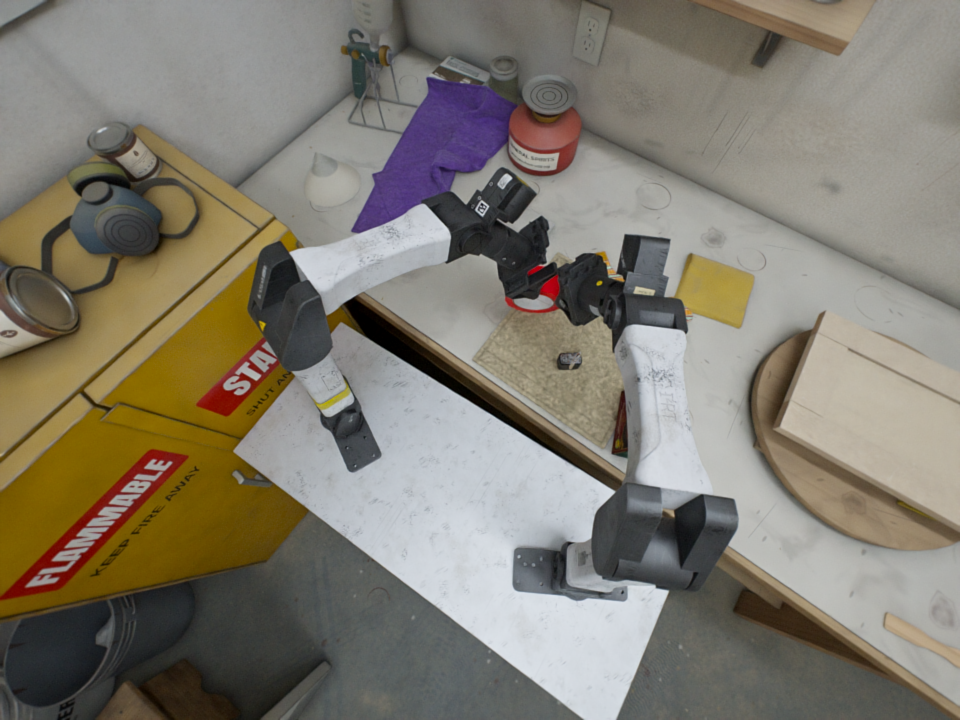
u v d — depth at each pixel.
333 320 0.964
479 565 0.723
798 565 0.701
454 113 1.121
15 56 0.637
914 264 0.862
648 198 1.004
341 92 1.153
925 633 0.661
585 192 1.015
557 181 1.030
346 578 1.490
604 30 0.873
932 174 0.731
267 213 0.709
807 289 0.900
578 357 0.763
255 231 0.696
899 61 0.649
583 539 0.735
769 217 0.975
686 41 0.803
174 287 0.657
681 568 0.354
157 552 0.909
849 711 1.316
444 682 1.368
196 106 0.879
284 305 0.422
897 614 0.672
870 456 0.663
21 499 0.580
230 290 0.673
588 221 0.982
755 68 0.769
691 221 0.975
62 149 0.742
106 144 0.680
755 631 1.402
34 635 1.185
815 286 0.902
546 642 0.678
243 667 1.397
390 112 1.136
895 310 0.876
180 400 0.717
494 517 0.752
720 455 0.772
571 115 0.972
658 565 0.362
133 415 0.651
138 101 0.793
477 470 0.784
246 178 1.064
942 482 0.646
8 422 0.579
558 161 0.997
